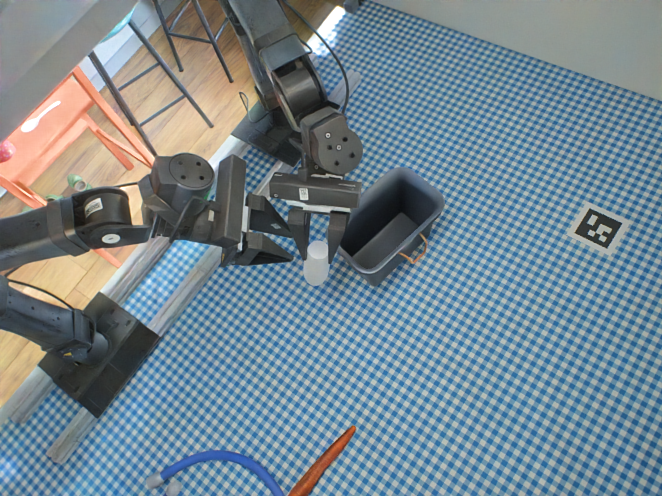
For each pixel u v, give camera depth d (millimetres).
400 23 1302
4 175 1563
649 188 1019
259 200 741
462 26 1239
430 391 937
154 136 2398
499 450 880
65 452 984
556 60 1160
